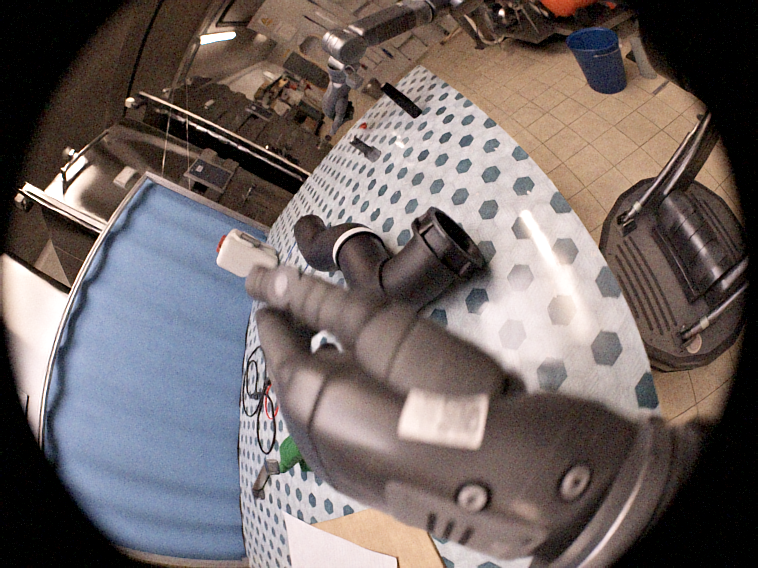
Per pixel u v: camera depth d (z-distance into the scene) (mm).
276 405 449
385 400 54
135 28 761
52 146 664
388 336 65
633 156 574
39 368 260
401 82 568
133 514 231
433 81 433
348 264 289
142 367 481
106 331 428
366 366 66
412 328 65
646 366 91
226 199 1221
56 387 240
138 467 324
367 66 2758
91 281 433
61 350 290
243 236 669
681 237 254
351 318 75
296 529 263
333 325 79
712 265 172
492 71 1400
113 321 461
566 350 143
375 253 285
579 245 157
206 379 608
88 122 1027
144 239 628
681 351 246
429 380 54
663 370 329
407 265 217
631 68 518
